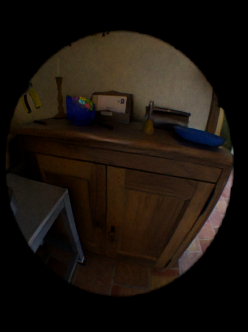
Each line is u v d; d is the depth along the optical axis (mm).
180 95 556
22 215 271
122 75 575
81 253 598
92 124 445
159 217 423
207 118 568
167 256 521
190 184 329
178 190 346
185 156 298
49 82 656
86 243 615
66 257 682
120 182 378
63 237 653
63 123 435
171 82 540
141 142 287
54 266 606
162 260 546
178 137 368
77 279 571
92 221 505
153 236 480
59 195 366
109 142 304
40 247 693
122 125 479
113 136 303
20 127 361
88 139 312
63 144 362
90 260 692
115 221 469
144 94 595
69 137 322
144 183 361
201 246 772
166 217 417
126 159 338
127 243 542
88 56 558
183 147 274
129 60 536
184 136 326
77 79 624
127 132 360
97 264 675
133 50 510
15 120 836
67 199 407
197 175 313
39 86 677
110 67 567
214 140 277
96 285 559
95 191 419
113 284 577
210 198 325
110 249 586
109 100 536
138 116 650
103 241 562
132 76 568
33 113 775
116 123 518
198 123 592
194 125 602
